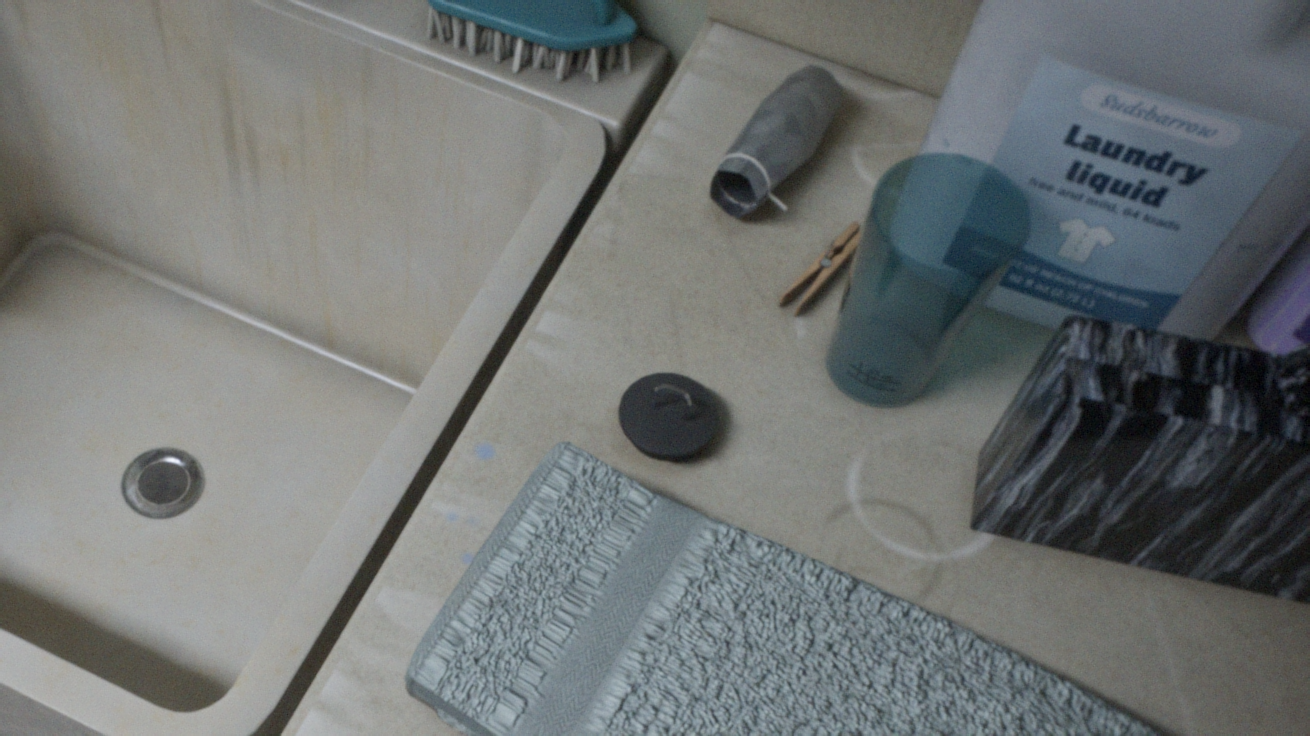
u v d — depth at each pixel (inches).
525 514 25.65
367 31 36.72
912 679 24.18
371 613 27.42
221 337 48.37
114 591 43.97
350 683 26.75
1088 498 26.50
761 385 29.89
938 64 32.76
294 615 29.17
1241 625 27.42
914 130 33.13
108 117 43.82
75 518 45.13
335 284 45.06
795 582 25.03
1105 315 29.47
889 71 33.49
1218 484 25.23
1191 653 27.15
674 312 30.74
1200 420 24.13
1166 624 27.42
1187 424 24.13
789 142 31.08
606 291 30.99
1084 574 27.90
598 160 34.81
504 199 38.56
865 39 33.10
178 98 41.59
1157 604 27.62
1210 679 26.91
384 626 27.30
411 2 37.09
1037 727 23.79
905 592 27.70
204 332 48.46
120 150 44.84
